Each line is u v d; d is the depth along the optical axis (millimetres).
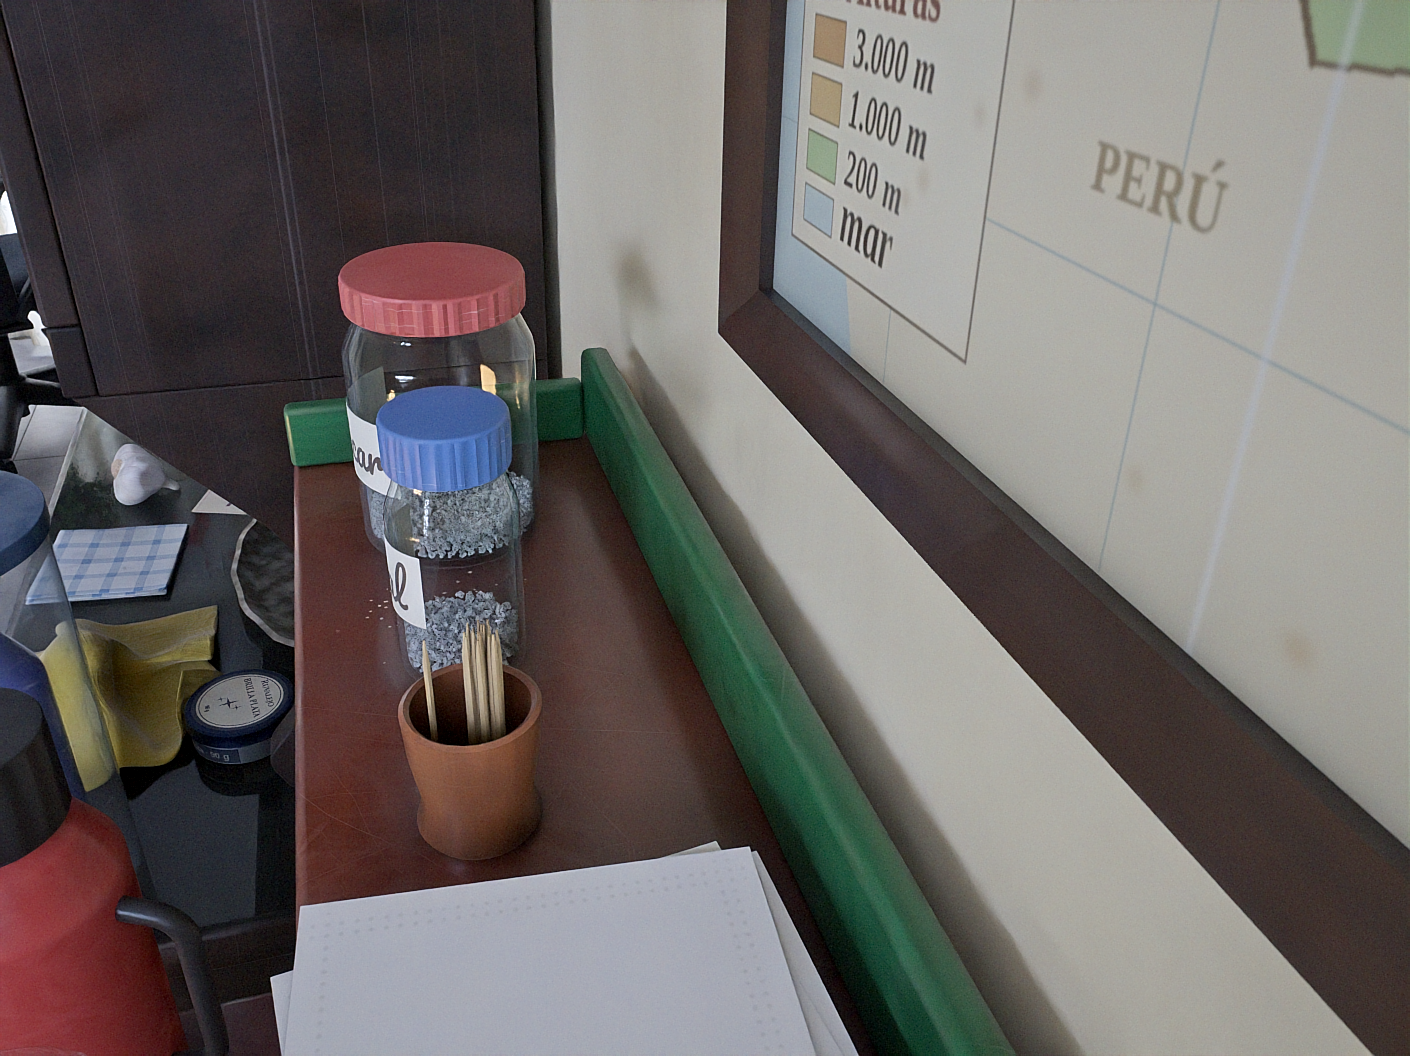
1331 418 154
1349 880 152
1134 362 192
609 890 300
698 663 419
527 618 453
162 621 1091
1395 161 140
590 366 554
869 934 288
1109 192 192
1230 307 169
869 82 272
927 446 256
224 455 763
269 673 981
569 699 412
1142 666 190
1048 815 260
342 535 500
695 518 433
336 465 553
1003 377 231
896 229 268
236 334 726
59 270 679
